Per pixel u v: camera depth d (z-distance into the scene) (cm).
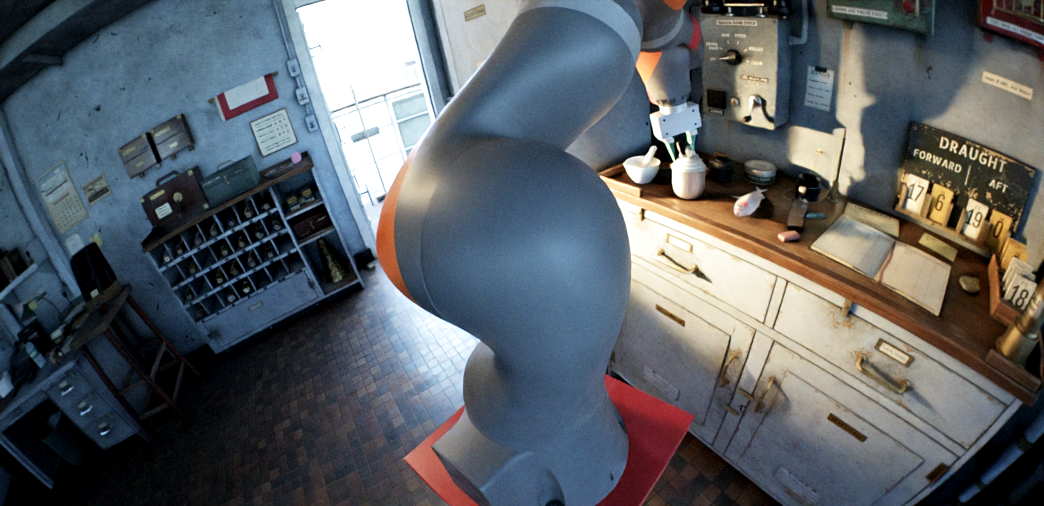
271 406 170.1
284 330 226.4
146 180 167.4
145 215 174.3
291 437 152.0
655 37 51.8
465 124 29.5
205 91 170.7
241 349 216.3
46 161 114.8
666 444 48.4
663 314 105.2
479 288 24.4
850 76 61.5
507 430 35.9
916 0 33.3
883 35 48.9
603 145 116.4
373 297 240.1
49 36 64.1
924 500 66.6
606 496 44.1
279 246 218.9
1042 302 19.6
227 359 209.3
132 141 145.8
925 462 41.7
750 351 80.9
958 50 34.5
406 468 134.0
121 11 109.7
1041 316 19.9
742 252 72.8
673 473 113.6
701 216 79.4
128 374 148.8
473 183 24.2
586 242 23.7
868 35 52.2
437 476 50.7
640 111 119.2
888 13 40.6
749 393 85.8
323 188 242.2
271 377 189.2
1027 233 32.1
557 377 28.8
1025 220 32.1
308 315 236.2
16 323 117.5
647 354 120.9
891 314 44.6
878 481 53.0
